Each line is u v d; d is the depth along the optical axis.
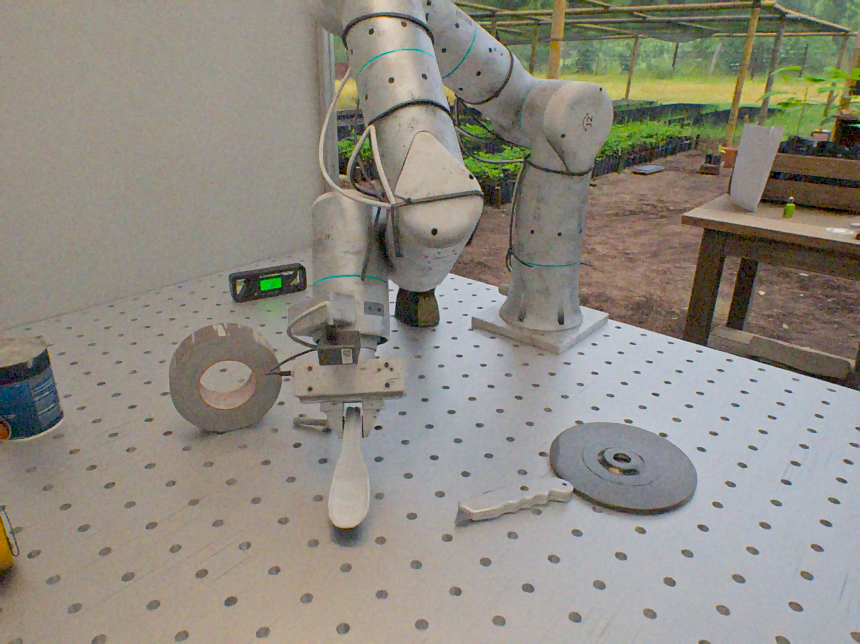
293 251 1.592
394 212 0.674
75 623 0.555
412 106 0.694
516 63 0.990
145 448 0.799
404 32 0.717
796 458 0.798
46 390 0.819
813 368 2.229
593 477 0.744
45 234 1.137
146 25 1.173
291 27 1.413
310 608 0.573
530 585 0.604
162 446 0.804
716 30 14.173
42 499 0.707
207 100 1.306
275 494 0.720
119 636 0.543
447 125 0.709
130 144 1.209
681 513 0.699
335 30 0.867
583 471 0.755
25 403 0.798
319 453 0.794
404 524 0.677
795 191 2.126
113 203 1.215
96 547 0.640
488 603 0.581
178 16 1.214
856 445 0.831
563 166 1.008
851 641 0.548
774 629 0.559
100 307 1.232
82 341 1.088
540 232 1.060
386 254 0.788
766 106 10.012
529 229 1.070
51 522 0.672
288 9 1.394
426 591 0.593
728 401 0.928
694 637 0.550
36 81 1.062
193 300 1.273
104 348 1.064
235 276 1.242
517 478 0.753
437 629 0.554
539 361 1.040
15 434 0.806
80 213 1.173
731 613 0.574
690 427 0.861
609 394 0.946
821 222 1.946
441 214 0.654
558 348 1.061
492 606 0.578
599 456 0.781
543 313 1.109
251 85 1.375
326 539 0.654
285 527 0.670
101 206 1.199
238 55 1.332
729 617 0.570
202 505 0.701
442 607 0.576
